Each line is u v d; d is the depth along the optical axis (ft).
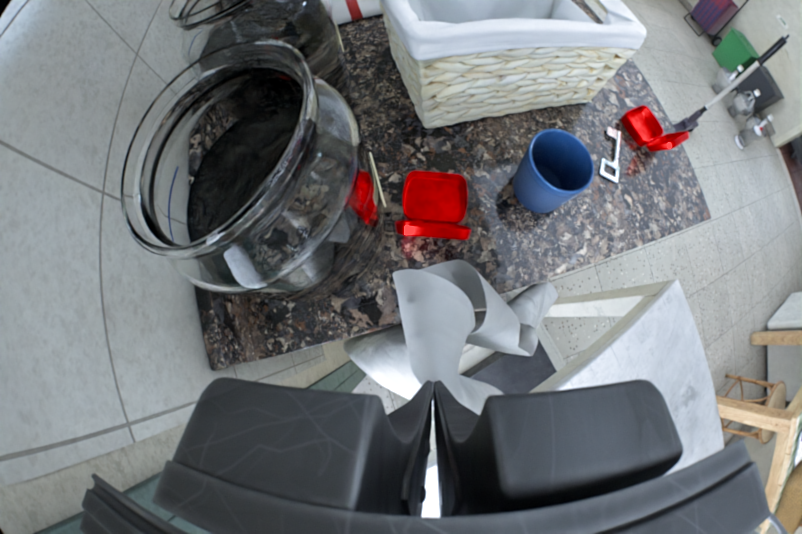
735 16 3.118
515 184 0.971
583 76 0.846
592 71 0.813
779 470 1.200
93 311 0.380
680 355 1.018
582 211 0.993
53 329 0.262
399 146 1.026
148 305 0.566
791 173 4.118
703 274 3.821
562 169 0.947
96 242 0.416
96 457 0.265
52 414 0.203
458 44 0.610
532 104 0.981
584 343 3.747
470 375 2.762
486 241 0.984
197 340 0.734
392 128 1.035
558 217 0.991
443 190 1.003
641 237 0.980
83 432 0.259
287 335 0.956
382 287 0.971
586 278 3.848
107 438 0.312
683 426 0.974
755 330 3.656
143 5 0.454
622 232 0.983
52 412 0.204
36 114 0.192
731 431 2.863
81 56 0.276
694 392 0.993
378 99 1.052
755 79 3.423
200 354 0.728
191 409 0.607
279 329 0.958
